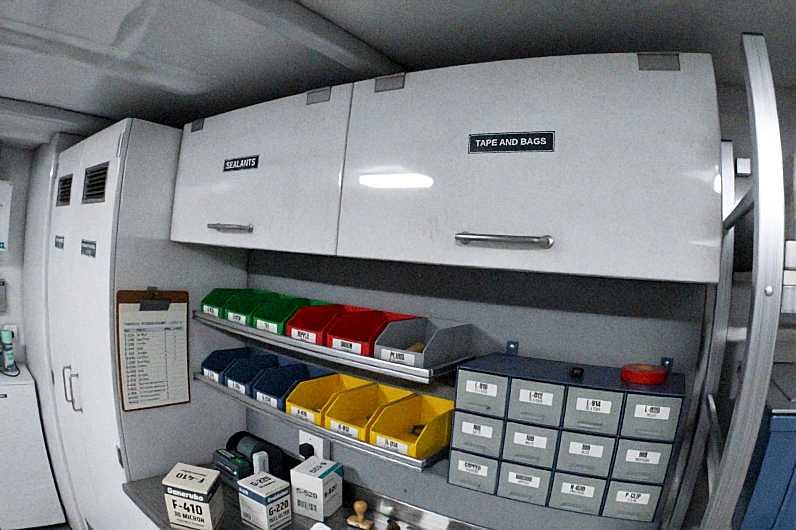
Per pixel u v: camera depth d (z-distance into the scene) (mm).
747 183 730
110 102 1080
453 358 911
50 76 801
